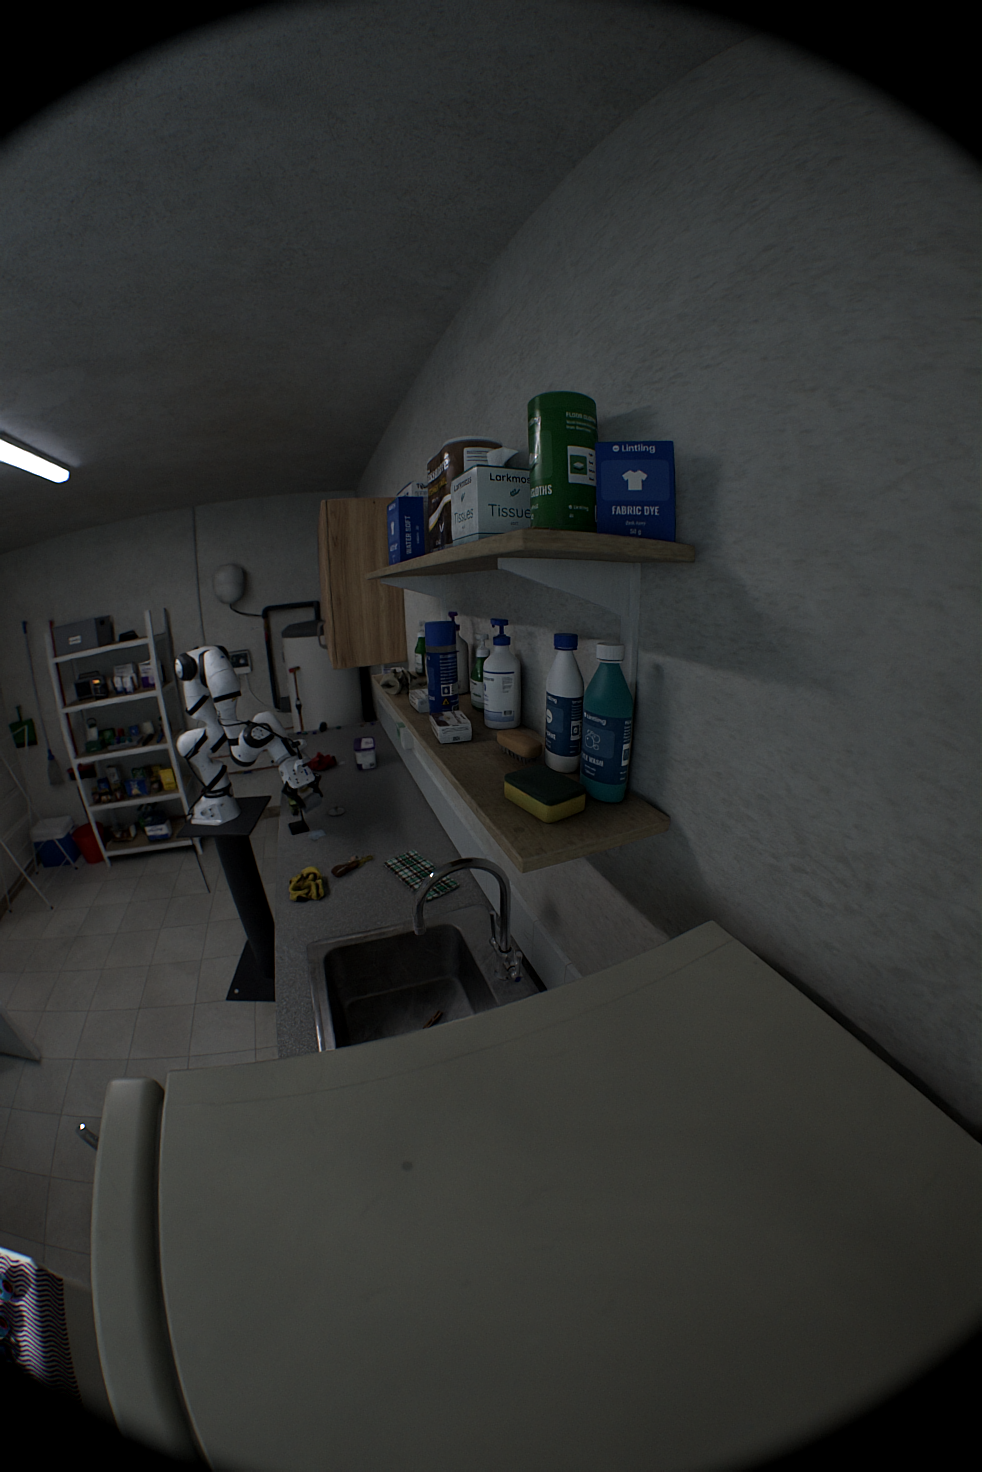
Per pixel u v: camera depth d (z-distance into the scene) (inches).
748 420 12.88
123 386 33.93
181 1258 4.70
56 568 93.84
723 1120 8.81
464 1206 7.44
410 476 59.75
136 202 9.04
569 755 26.05
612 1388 2.46
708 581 17.17
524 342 25.47
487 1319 4.57
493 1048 12.15
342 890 52.75
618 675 21.14
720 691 17.72
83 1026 58.38
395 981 47.29
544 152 12.09
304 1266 5.47
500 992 38.09
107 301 18.20
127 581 104.99
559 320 21.20
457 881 54.55
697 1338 3.24
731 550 15.63
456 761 28.85
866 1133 6.78
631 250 13.88
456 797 59.69
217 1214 6.23
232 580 110.03
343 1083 10.80
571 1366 3.22
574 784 22.21
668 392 16.01
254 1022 68.89
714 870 19.18
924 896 9.61
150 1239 5.05
